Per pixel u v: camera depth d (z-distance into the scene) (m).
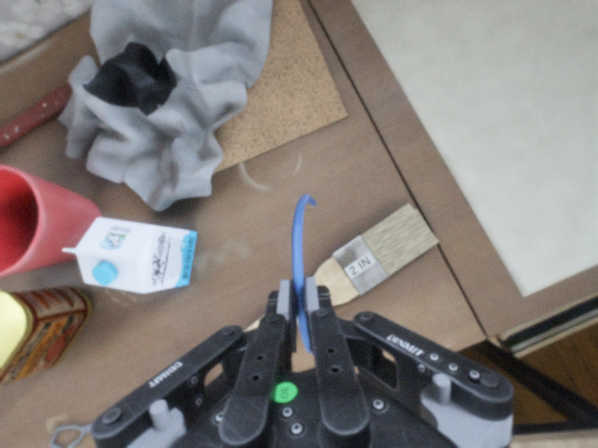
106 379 0.367
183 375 0.112
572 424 0.373
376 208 0.340
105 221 0.293
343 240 0.342
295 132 0.360
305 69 0.365
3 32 0.435
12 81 0.432
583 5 0.329
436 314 0.320
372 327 0.125
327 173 0.352
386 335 0.120
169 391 0.105
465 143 0.333
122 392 0.363
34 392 0.379
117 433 0.093
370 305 0.331
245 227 0.360
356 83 0.357
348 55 0.362
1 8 0.408
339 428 0.077
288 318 0.147
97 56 0.415
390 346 0.115
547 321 0.819
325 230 0.346
